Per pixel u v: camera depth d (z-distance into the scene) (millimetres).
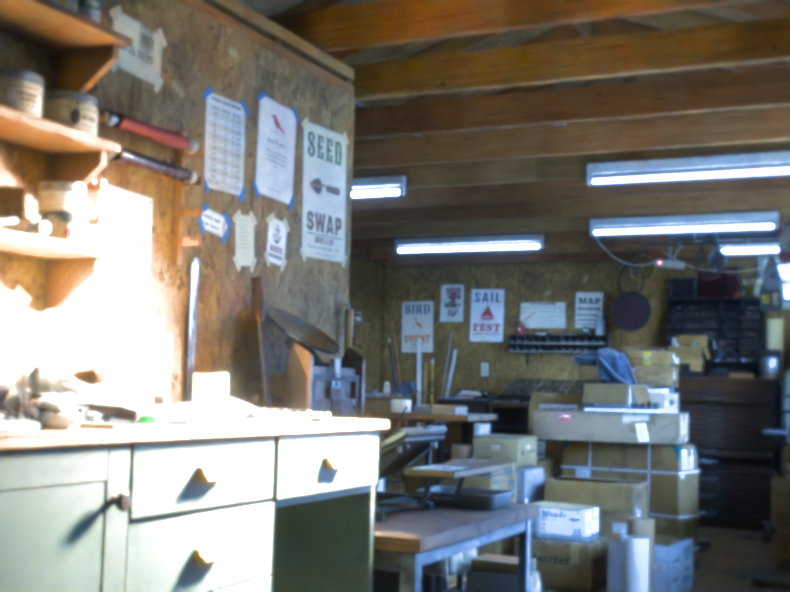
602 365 7026
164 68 2910
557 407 7081
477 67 4117
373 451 2649
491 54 4098
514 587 3593
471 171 6076
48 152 2502
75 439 1684
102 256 2424
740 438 8162
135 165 2688
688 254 8918
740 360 8259
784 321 8606
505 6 3430
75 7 2378
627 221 7492
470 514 3199
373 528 2683
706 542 7191
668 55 3820
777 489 6312
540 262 9476
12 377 2408
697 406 8310
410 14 3566
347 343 3771
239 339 3227
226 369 3164
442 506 3392
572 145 5210
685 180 6188
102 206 2680
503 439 6100
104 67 2485
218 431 2032
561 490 5983
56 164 2518
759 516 8064
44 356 2498
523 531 3506
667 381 6913
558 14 3355
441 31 3515
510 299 9564
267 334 3368
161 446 1898
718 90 4342
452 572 3656
